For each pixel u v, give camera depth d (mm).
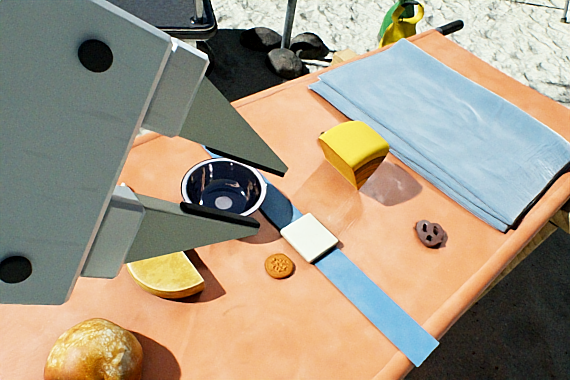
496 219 690
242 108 803
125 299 518
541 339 1150
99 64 76
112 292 521
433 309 565
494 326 1156
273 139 759
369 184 720
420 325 546
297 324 525
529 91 1027
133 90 83
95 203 88
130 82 82
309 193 684
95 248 110
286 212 647
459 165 754
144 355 476
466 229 676
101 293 518
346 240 630
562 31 2691
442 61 1061
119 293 522
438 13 2592
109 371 414
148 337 490
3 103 71
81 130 81
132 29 78
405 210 688
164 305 519
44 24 70
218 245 590
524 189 739
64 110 77
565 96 2110
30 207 81
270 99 836
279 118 803
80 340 419
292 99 848
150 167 668
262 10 2263
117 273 117
